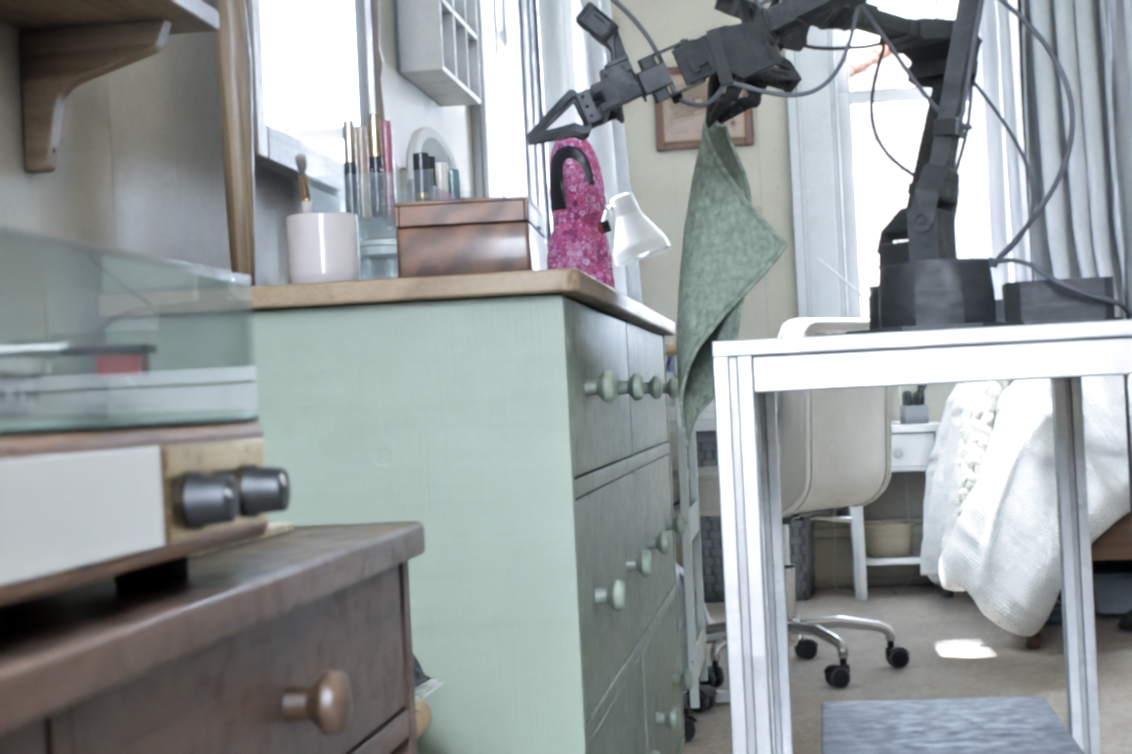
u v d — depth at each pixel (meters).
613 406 2.237
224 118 2.145
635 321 2.526
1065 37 6.294
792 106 6.572
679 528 2.964
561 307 1.783
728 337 2.453
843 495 4.512
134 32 1.713
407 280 1.783
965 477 5.157
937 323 2.051
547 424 1.784
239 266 2.145
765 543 2.772
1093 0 6.401
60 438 0.659
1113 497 4.757
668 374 3.808
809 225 6.578
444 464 1.796
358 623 1.101
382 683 1.155
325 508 1.810
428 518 1.798
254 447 0.883
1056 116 6.293
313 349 1.812
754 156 6.621
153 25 1.710
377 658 1.145
